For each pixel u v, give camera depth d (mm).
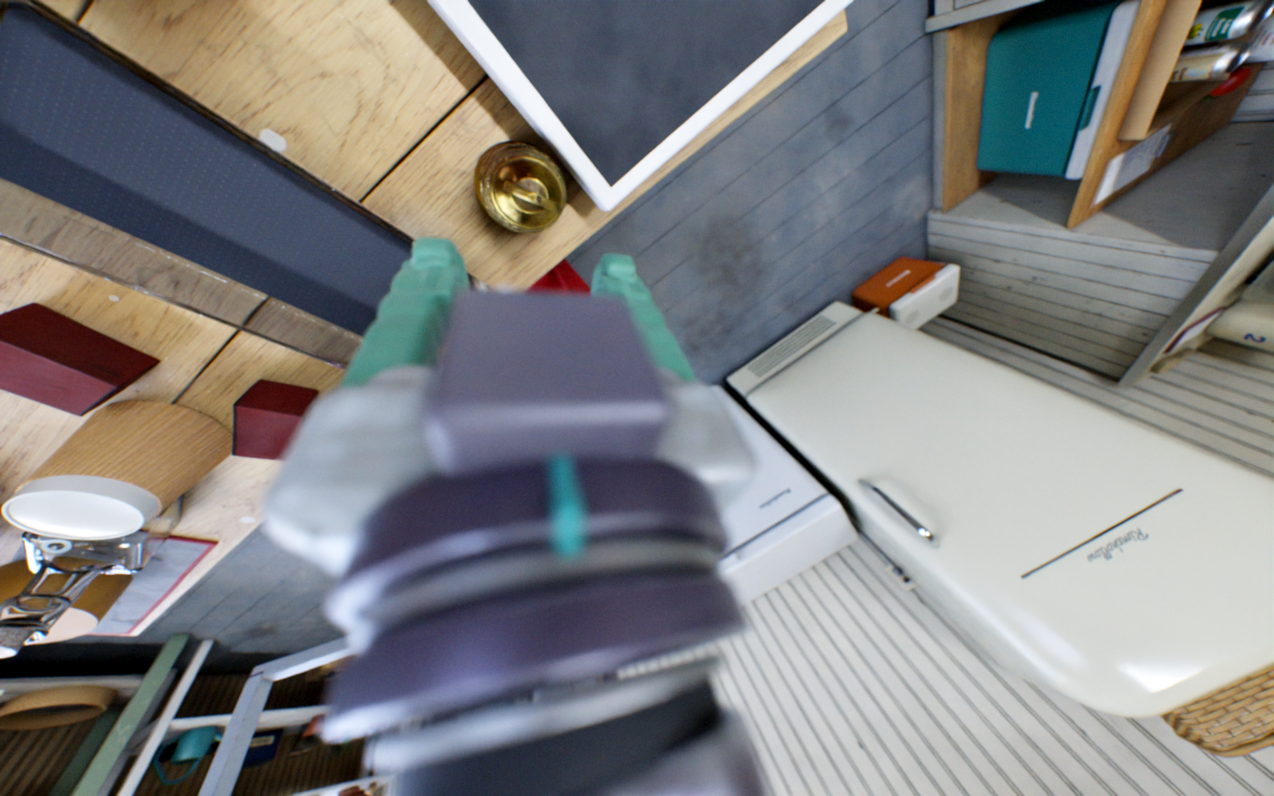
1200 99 894
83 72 188
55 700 1350
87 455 262
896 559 1310
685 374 110
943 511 925
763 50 257
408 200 285
